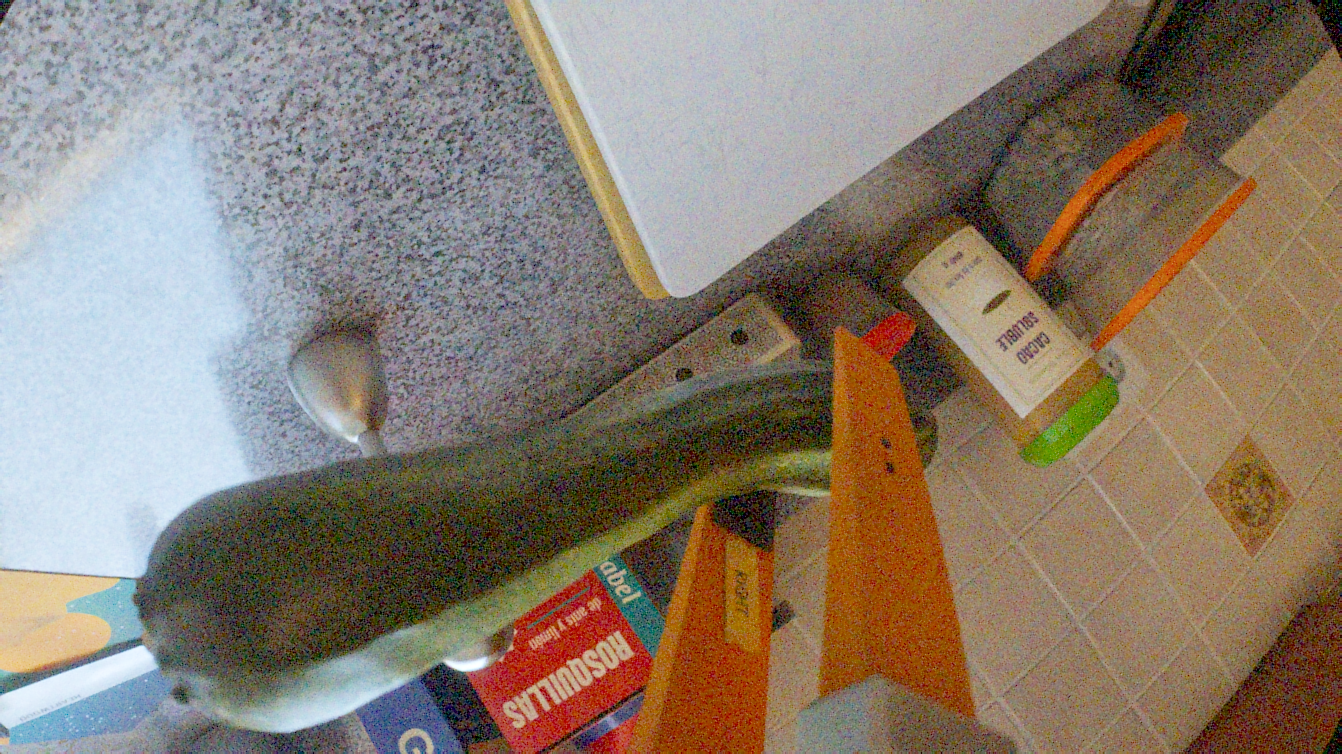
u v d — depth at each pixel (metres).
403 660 0.097
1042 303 0.506
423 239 0.237
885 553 0.107
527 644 0.387
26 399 0.167
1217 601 0.534
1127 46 0.483
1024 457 0.521
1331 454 0.562
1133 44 0.488
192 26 0.128
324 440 0.292
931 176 0.460
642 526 0.131
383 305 0.250
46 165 0.126
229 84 0.147
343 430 0.239
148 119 0.138
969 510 0.600
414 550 0.097
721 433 0.140
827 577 0.107
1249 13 0.634
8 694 0.251
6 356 0.152
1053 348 0.487
